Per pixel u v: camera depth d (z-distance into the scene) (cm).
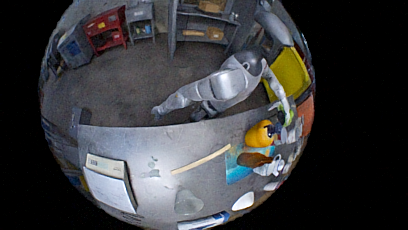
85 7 76.5
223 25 180.6
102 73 155.2
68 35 71.1
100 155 26.9
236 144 33.5
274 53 13.7
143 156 30.1
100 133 31.6
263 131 24.0
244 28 126.9
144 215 13.4
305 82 36.2
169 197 22.0
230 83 21.2
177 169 28.4
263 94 157.5
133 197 19.0
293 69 67.2
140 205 17.6
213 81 23.7
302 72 43.8
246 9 97.9
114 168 23.1
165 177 26.8
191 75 162.5
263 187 16.8
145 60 173.2
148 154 30.7
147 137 33.8
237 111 136.8
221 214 11.7
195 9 123.0
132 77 153.7
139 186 23.4
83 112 96.4
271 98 129.5
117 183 18.2
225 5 130.9
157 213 15.8
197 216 14.7
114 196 14.2
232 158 30.4
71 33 72.9
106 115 119.9
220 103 37.0
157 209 17.5
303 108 35.8
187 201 21.0
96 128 32.3
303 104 36.6
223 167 28.8
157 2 147.5
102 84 143.8
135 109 129.1
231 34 171.4
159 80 153.7
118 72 157.5
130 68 162.7
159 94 142.4
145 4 138.9
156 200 20.6
